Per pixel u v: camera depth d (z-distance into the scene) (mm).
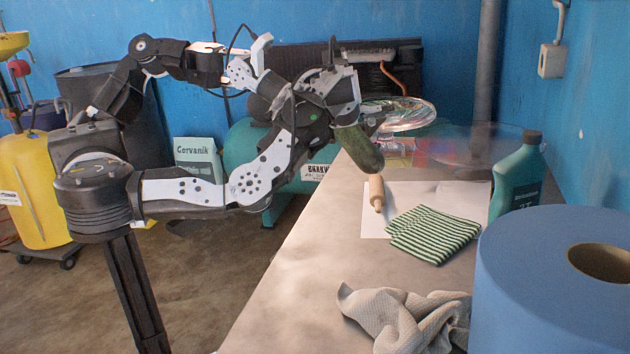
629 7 718
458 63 2463
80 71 2843
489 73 2317
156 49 837
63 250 2455
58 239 2447
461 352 654
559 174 1107
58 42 3223
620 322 355
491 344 438
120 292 797
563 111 1094
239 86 844
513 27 1982
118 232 584
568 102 1053
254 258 2437
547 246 460
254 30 2735
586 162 903
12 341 1988
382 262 879
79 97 2600
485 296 437
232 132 2613
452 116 2602
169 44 842
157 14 2885
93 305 2178
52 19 3150
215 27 2758
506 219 517
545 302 385
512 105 1919
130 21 2968
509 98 2016
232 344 711
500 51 2372
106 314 2107
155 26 2928
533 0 1539
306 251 940
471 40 2391
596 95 860
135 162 2835
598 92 849
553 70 1106
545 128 1280
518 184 841
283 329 732
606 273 465
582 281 405
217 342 1874
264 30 2716
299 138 605
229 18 2749
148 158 2894
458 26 2380
